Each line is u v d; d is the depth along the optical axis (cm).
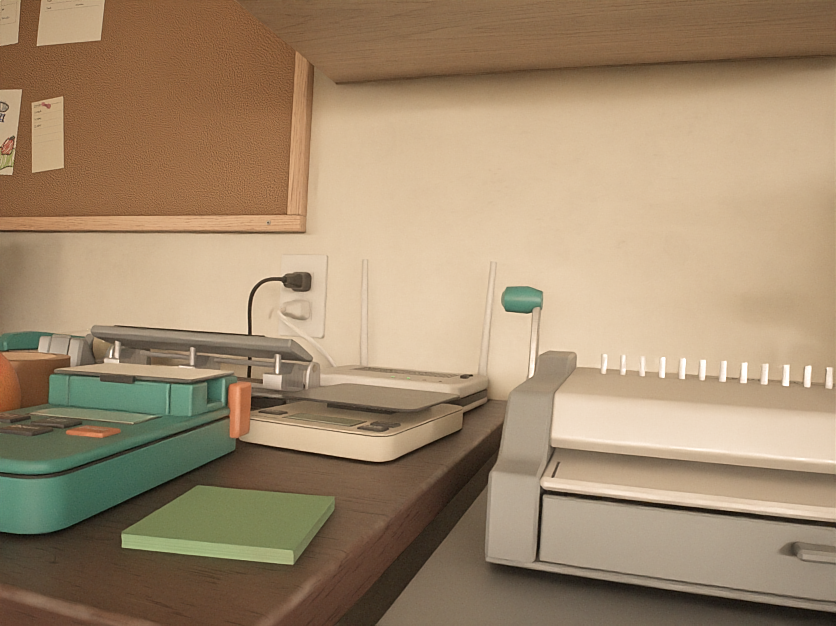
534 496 30.5
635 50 73.2
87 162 101.6
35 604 21.8
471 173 83.8
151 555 26.2
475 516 39.8
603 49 73.5
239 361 69.8
